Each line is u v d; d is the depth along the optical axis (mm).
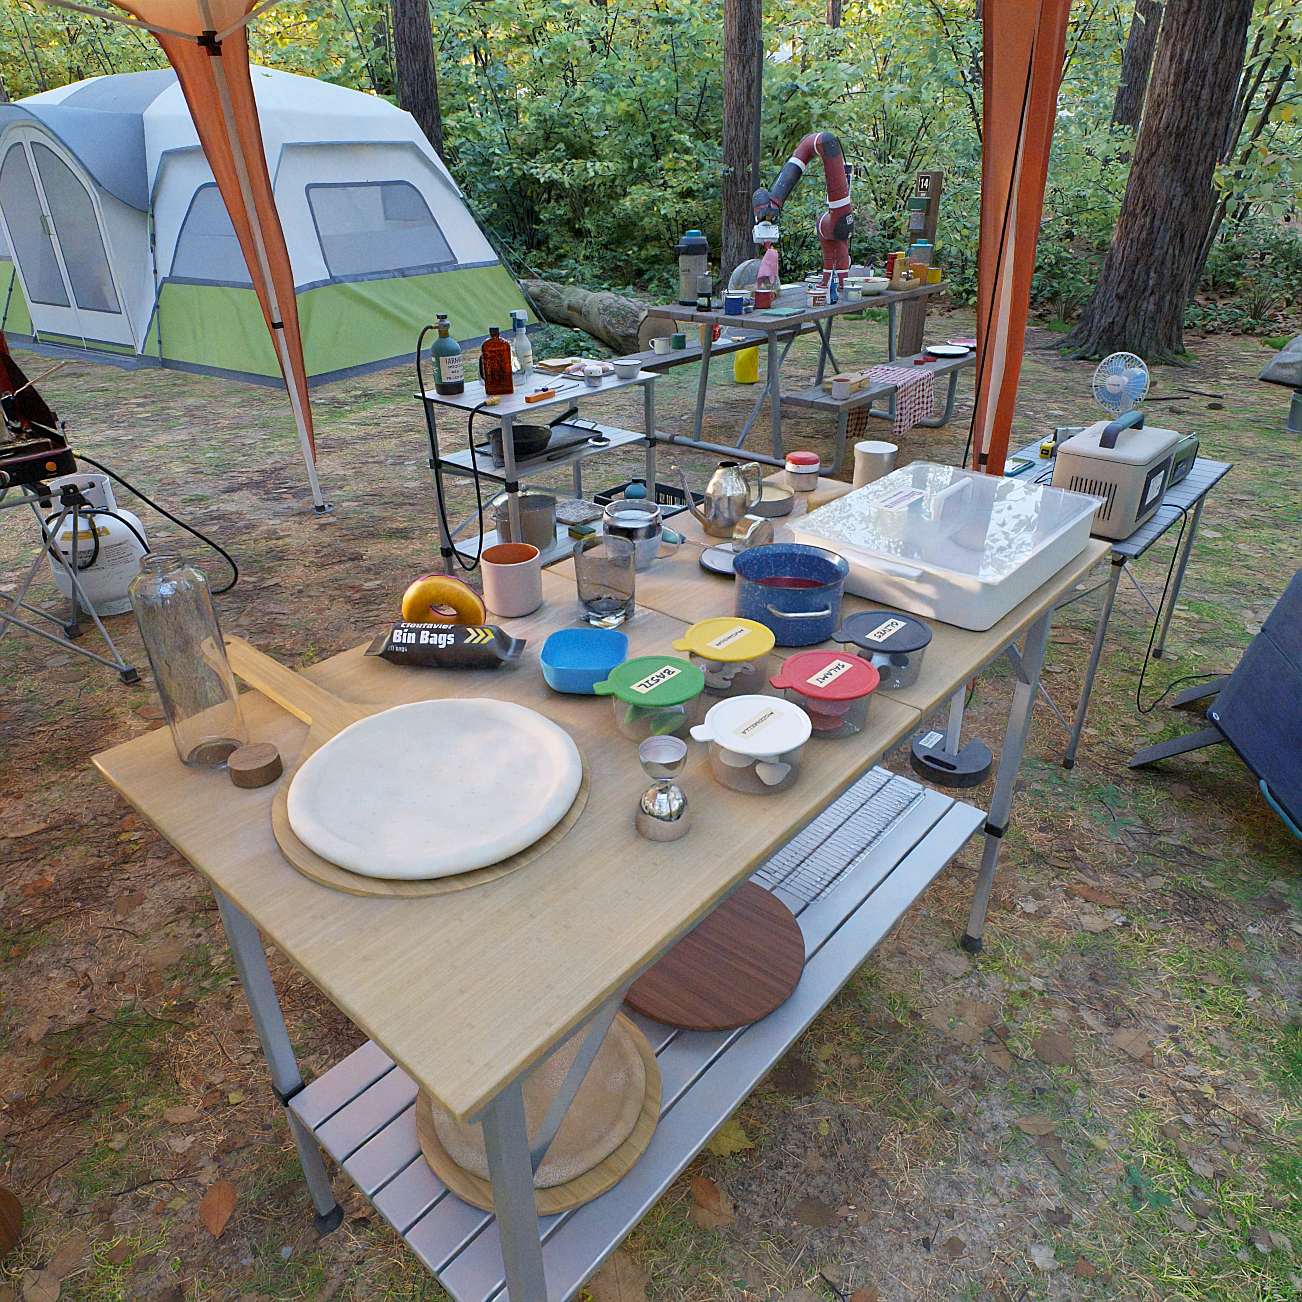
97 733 2565
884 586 1242
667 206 9987
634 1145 1124
